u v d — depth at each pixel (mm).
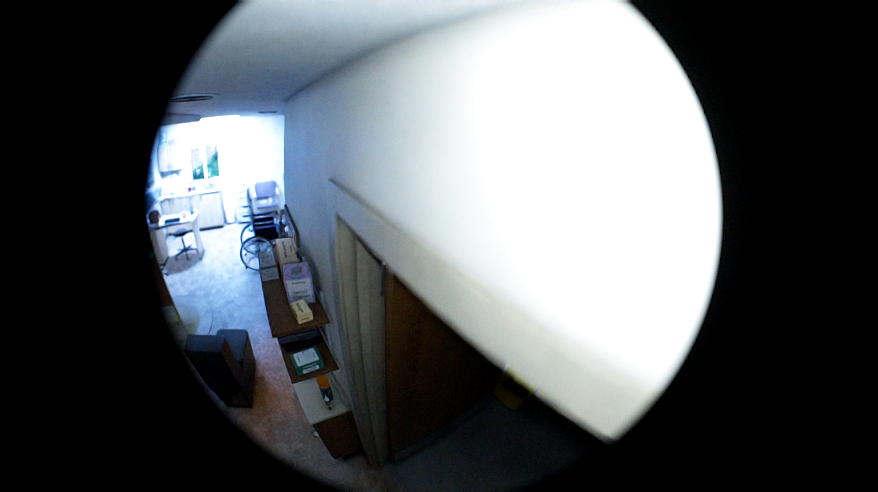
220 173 4431
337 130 543
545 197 190
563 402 170
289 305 863
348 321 700
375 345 808
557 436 1552
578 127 158
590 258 164
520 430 1667
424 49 276
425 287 316
